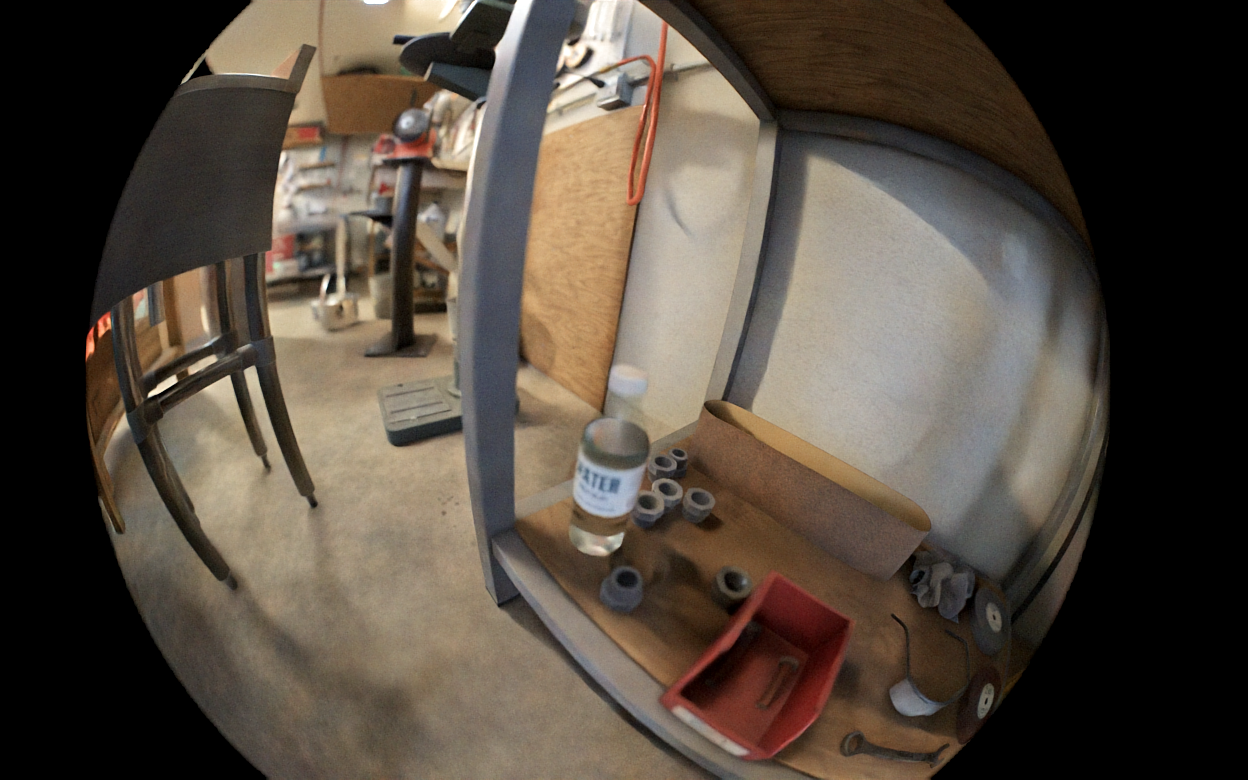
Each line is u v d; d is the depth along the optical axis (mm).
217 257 162
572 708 255
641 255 777
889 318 382
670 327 754
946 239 257
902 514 284
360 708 159
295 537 347
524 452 759
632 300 829
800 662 180
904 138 226
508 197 191
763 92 335
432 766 127
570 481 426
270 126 150
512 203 196
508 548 304
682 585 283
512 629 354
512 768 158
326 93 1217
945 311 292
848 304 438
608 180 789
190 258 115
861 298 417
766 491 391
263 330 283
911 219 302
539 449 781
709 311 667
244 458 430
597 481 265
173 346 393
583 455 271
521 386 1095
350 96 1457
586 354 990
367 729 136
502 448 280
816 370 508
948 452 306
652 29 528
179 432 329
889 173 303
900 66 103
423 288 1982
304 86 1102
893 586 240
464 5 334
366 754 98
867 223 371
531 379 1162
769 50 224
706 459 464
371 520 458
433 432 734
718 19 194
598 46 659
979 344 244
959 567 182
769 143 417
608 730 228
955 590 156
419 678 241
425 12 848
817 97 286
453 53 389
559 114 876
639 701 167
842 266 431
